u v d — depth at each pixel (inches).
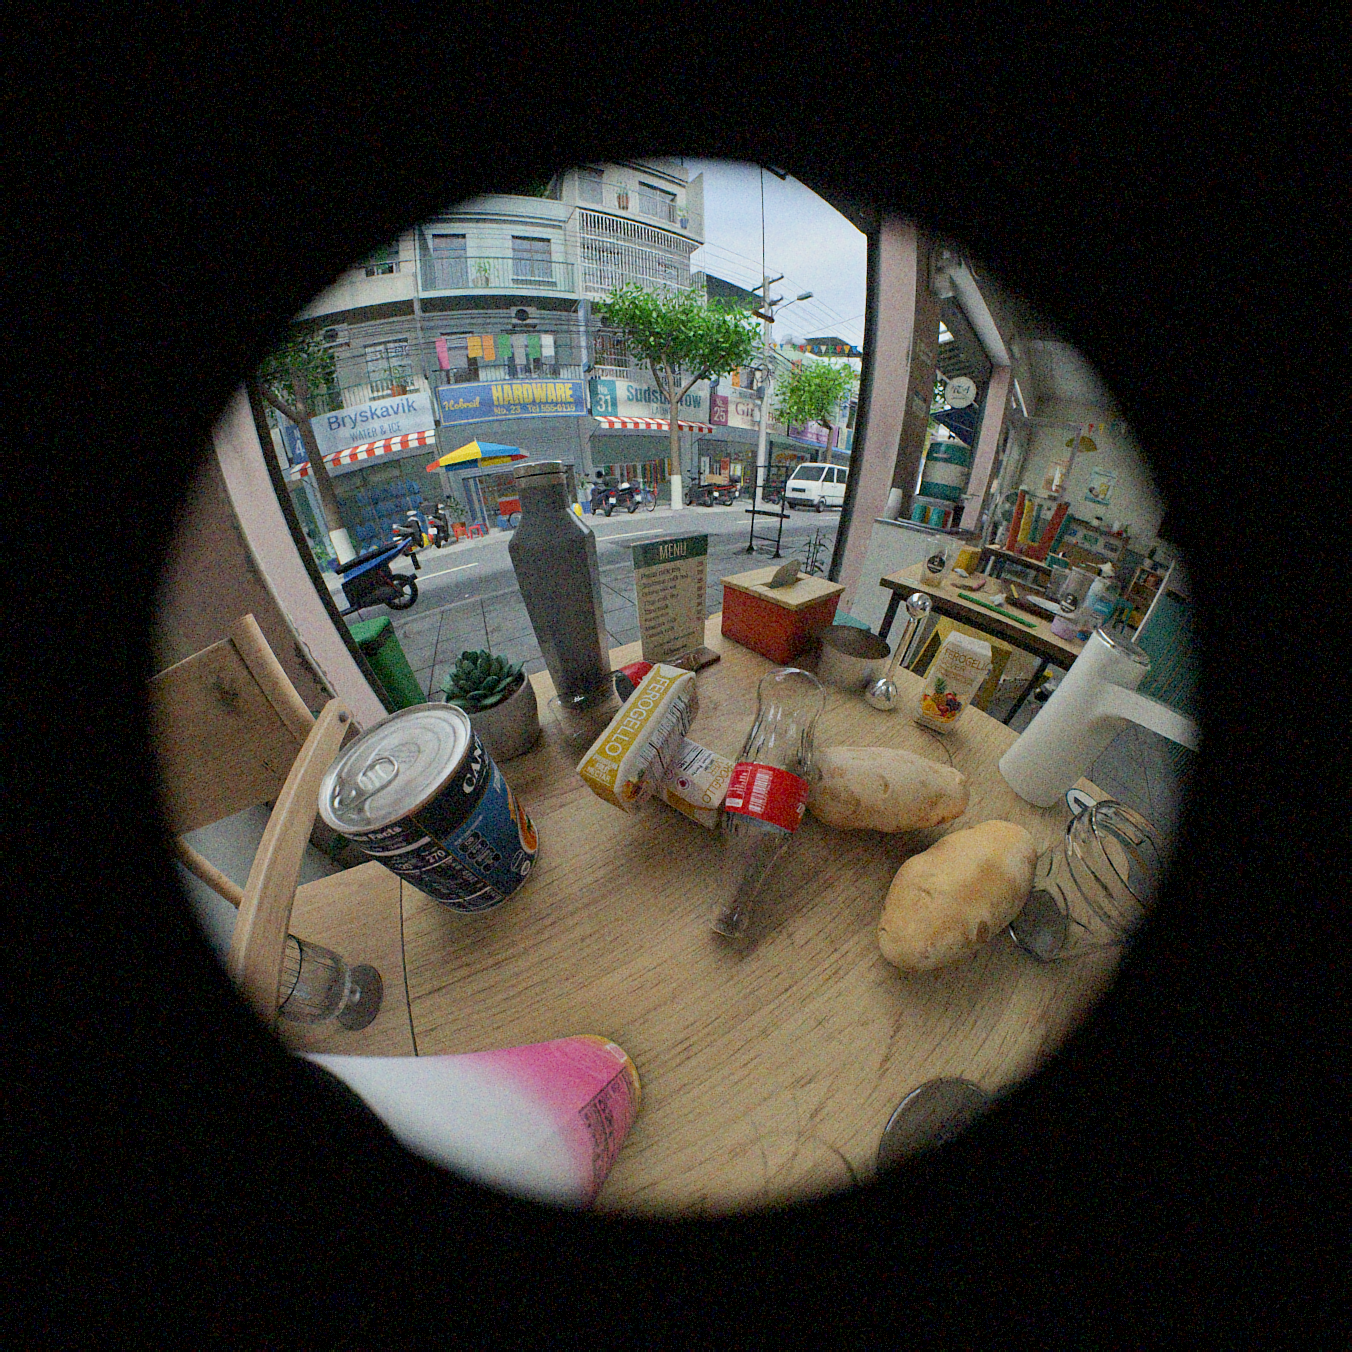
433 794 4.49
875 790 7.00
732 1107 3.47
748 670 15.06
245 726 7.28
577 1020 4.78
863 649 15.20
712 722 12.10
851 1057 3.90
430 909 6.33
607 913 6.67
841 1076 3.65
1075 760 6.33
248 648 6.60
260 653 7.02
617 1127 2.05
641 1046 4.44
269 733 8.02
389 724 5.97
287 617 16.98
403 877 4.91
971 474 97.51
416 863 4.64
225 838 13.34
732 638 17.49
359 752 5.25
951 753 10.10
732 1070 4.03
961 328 49.79
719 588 109.88
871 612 63.76
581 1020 4.79
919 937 4.44
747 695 13.44
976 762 9.61
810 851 7.75
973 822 7.73
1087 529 111.13
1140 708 4.10
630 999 5.18
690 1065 4.14
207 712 6.08
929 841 7.51
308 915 9.87
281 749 8.54
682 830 8.47
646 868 7.60
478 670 9.02
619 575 127.28
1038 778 7.46
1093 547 111.58
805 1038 4.36
